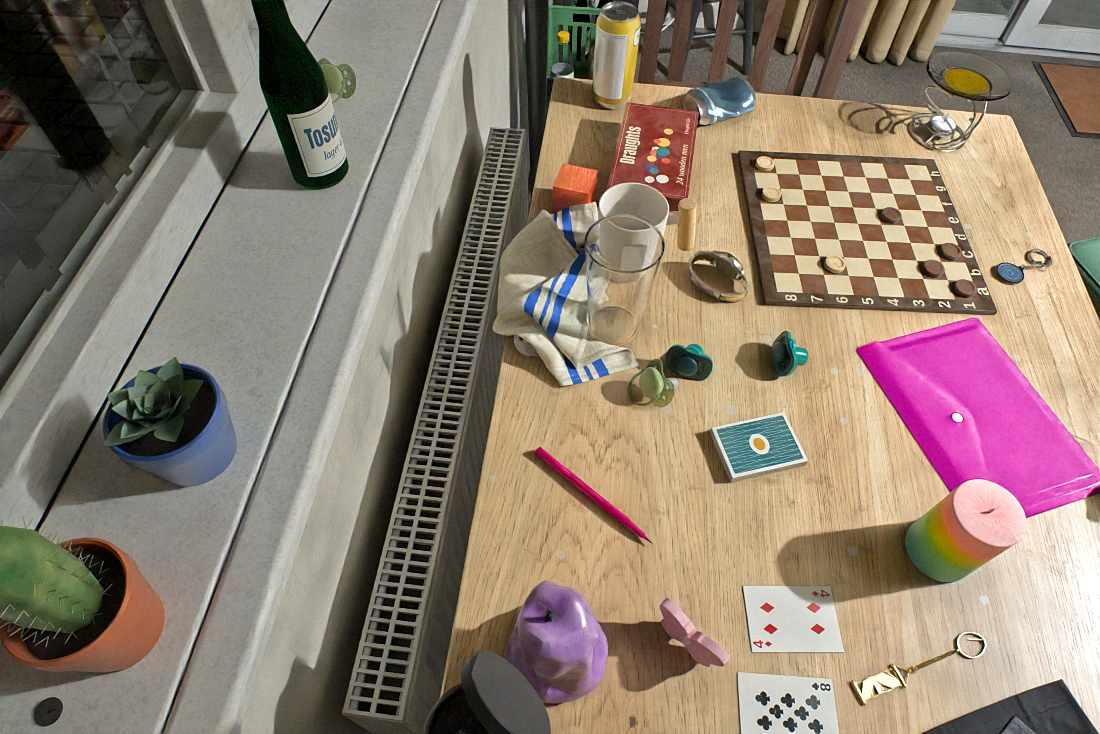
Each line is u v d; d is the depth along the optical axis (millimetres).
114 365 589
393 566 832
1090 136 2308
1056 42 2573
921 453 770
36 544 371
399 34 902
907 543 705
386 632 781
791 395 812
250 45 756
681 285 906
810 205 983
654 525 720
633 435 780
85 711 448
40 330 551
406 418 1008
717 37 1395
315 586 704
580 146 1063
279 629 623
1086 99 2420
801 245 939
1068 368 838
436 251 1091
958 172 1041
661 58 2531
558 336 816
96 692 455
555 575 690
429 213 1022
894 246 940
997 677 638
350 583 819
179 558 507
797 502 736
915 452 771
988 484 640
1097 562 700
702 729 612
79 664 408
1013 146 1079
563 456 764
